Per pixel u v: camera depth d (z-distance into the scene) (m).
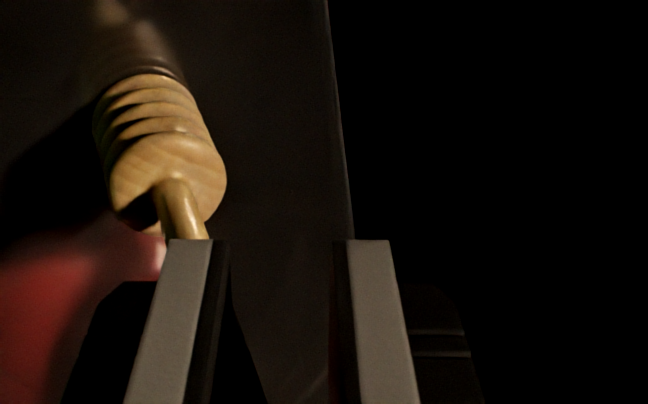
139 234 0.191
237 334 0.124
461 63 0.560
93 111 0.173
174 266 0.101
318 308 0.218
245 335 0.216
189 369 0.083
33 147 0.173
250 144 0.188
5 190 0.176
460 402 0.086
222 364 0.101
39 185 0.178
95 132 0.173
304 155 0.194
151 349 0.086
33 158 0.174
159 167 0.154
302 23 0.177
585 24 1.138
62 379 0.205
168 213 0.147
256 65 0.179
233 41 0.175
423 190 1.199
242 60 0.177
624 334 1.180
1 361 0.197
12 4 0.158
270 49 0.178
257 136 0.188
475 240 1.277
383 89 0.554
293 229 0.203
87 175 0.180
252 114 0.184
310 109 0.188
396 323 0.091
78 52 0.166
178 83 0.174
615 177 1.297
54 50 0.165
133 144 0.152
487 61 0.566
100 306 0.101
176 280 0.098
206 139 0.161
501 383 1.135
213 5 0.170
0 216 0.179
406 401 0.080
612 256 1.302
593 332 1.188
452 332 0.097
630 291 1.242
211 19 0.171
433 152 1.170
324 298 0.217
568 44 1.146
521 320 1.218
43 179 0.177
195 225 0.144
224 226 0.197
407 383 0.082
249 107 0.183
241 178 0.192
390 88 0.555
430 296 0.104
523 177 1.242
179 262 0.102
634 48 1.183
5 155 0.172
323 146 0.194
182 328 0.089
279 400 0.231
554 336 1.189
